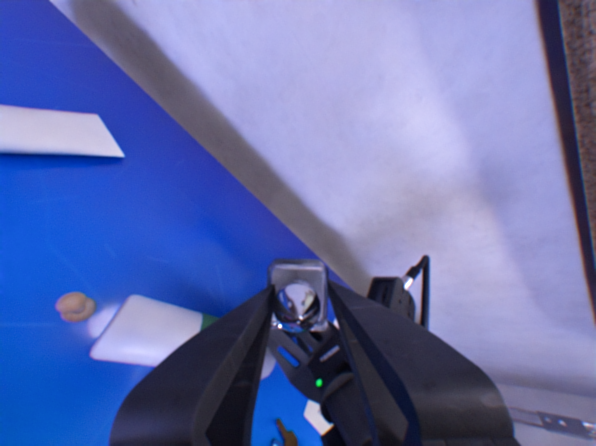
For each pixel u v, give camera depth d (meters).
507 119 0.329
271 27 0.334
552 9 0.246
